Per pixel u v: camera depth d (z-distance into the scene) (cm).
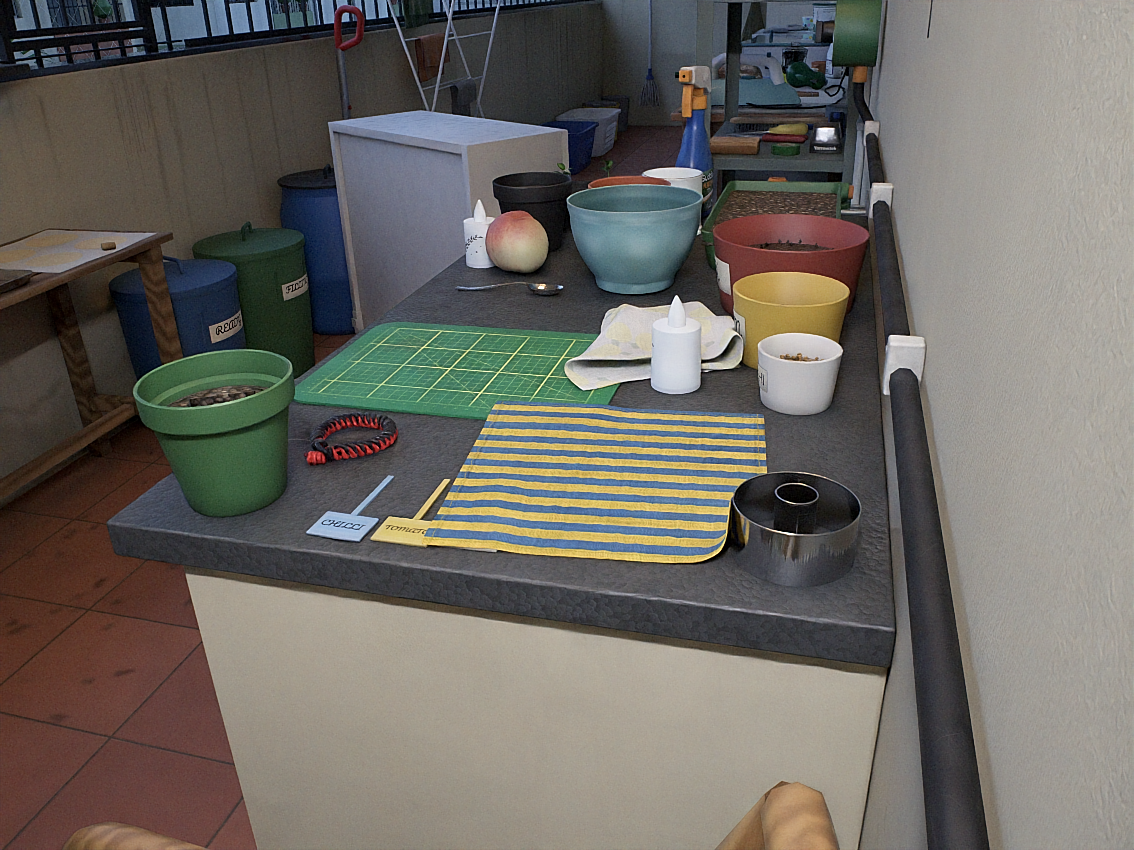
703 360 90.5
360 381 89.0
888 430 73.5
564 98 679.7
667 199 116.5
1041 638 22.9
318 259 324.7
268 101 326.4
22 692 169.1
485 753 68.5
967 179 42.4
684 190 114.4
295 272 290.5
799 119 230.9
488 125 274.1
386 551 62.7
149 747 156.0
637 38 763.8
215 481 65.4
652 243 105.3
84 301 252.3
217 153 301.9
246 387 70.8
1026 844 22.2
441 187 259.3
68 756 154.4
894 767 49.2
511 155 251.6
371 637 66.4
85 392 246.9
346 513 67.4
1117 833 16.4
